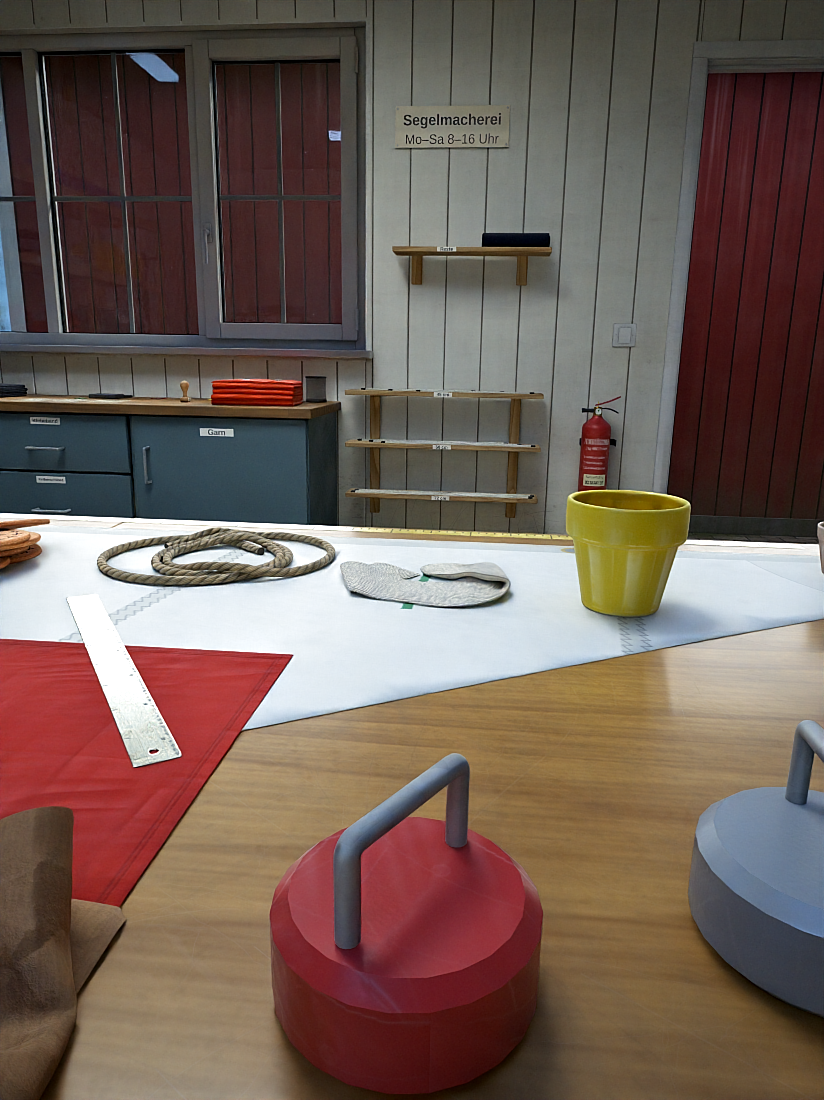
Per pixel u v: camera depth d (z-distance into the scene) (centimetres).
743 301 439.5
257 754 40.9
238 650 55.3
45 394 315.9
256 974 26.2
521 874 25.7
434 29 269.6
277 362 303.4
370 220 287.1
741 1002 25.5
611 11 263.1
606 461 289.1
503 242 274.1
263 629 59.7
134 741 41.6
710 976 26.5
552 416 297.9
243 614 63.1
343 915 21.9
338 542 88.7
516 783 38.5
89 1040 23.6
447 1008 20.9
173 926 28.4
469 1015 21.2
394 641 57.6
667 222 277.3
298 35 278.4
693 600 69.1
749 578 76.7
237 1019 24.4
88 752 40.5
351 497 313.6
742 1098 22.1
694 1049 23.7
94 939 27.1
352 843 21.6
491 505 308.7
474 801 36.9
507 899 24.4
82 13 279.6
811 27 258.4
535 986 23.8
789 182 422.5
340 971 21.5
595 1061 23.2
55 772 38.5
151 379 310.0
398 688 49.3
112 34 284.4
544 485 304.6
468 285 289.2
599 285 284.7
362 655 54.8
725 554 86.4
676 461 464.8
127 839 33.2
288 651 55.3
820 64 264.5
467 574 71.7
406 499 311.7
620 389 292.9
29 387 315.8
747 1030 24.4
